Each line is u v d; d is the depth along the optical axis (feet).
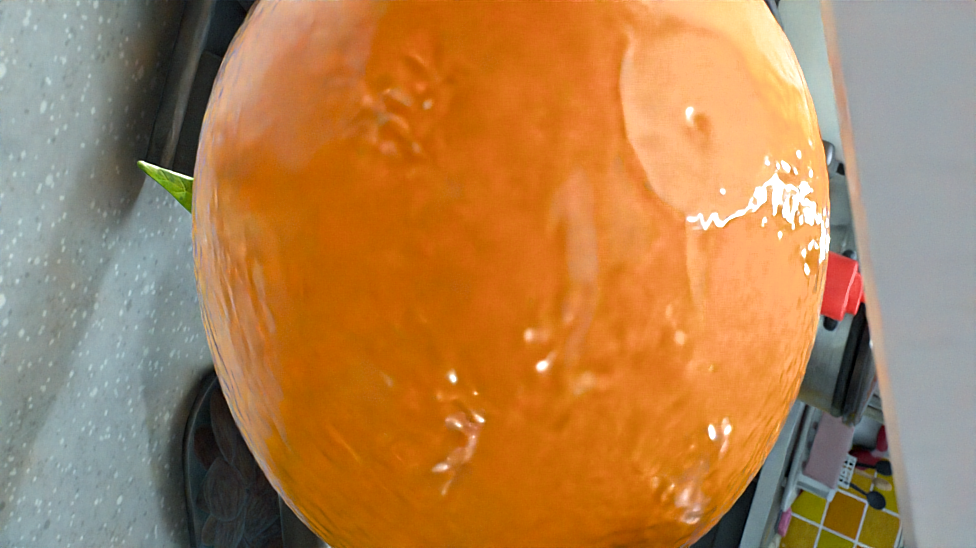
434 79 0.329
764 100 0.363
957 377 0.181
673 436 0.353
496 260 0.322
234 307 0.365
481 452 0.337
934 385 0.185
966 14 0.170
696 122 0.348
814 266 0.387
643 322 0.334
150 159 1.047
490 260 0.323
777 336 0.370
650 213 0.332
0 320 0.998
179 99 1.041
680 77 0.346
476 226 0.322
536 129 0.325
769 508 9.341
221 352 0.384
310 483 0.370
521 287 0.324
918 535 0.192
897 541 11.131
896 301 0.187
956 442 0.183
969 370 0.179
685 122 0.345
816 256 0.388
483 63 0.329
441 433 0.336
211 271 0.376
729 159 0.350
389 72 0.332
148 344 1.202
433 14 0.336
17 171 0.970
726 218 0.345
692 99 0.347
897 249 0.186
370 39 0.337
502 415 0.333
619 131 0.330
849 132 0.192
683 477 0.365
